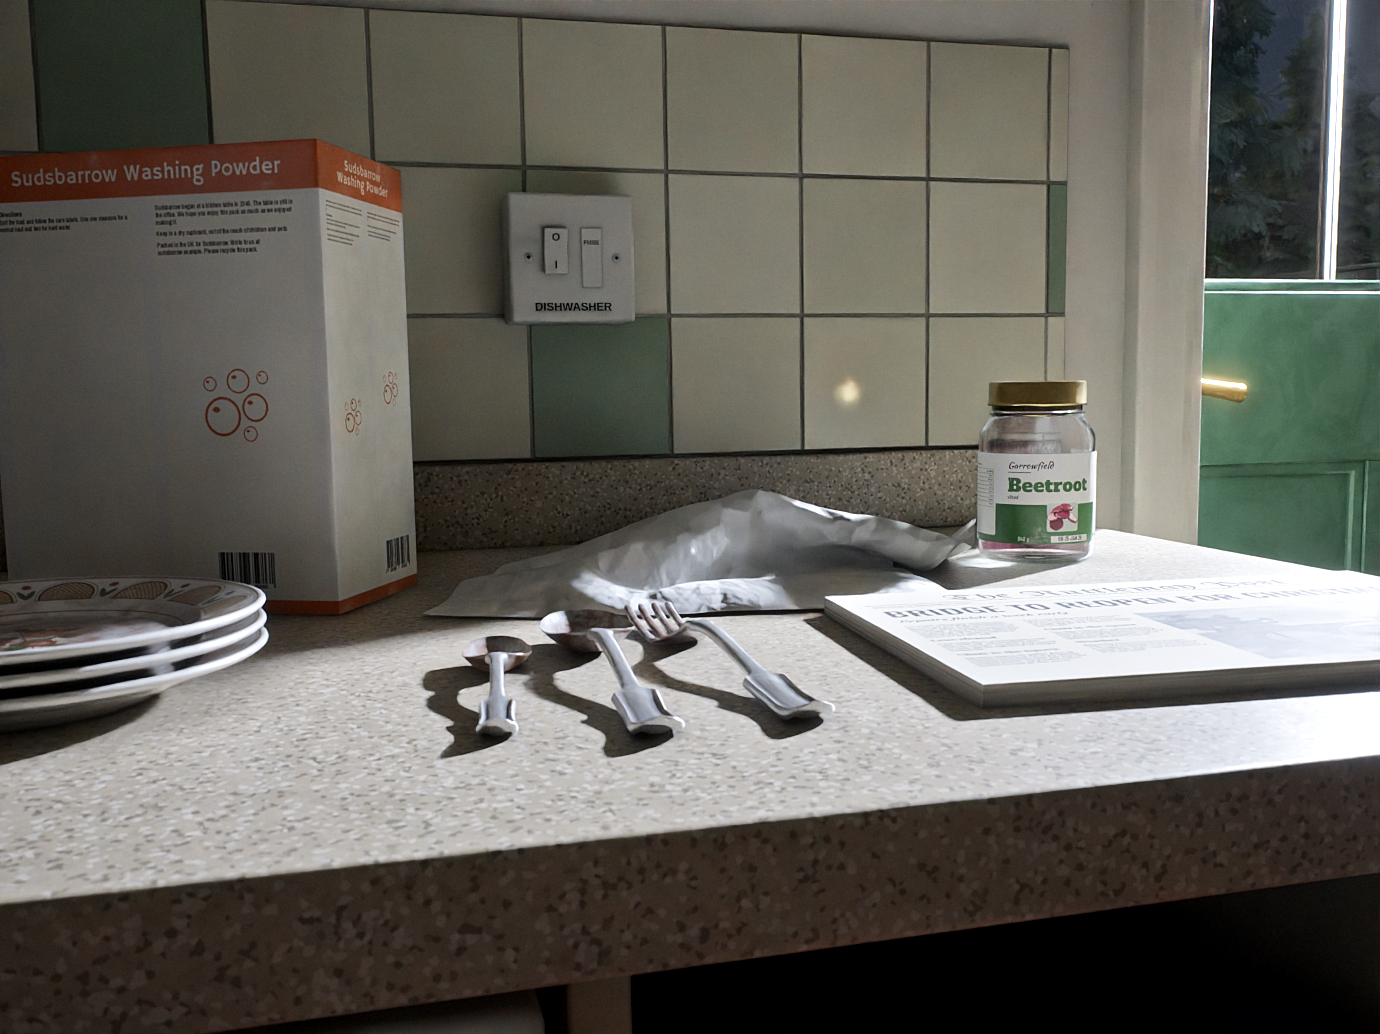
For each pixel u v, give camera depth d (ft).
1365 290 4.462
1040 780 1.182
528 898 1.035
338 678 1.647
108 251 2.111
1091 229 3.316
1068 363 3.339
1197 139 3.318
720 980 2.989
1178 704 1.448
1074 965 2.915
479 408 2.932
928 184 3.166
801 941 1.102
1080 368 3.350
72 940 0.947
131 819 1.114
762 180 3.049
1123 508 3.407
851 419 3.171
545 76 2.893
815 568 2.464
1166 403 3.352
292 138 2.767
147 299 2.108
